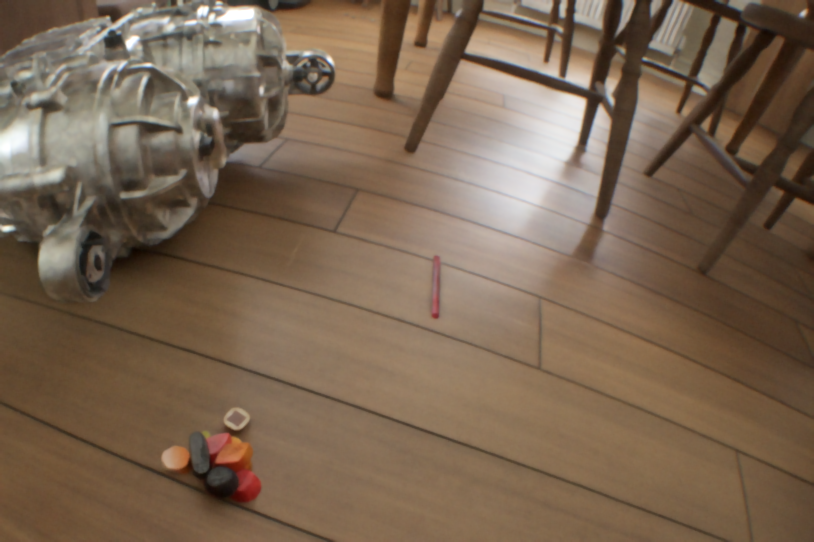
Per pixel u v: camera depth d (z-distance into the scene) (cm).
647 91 151.3
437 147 86.0
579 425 46.8
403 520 41.1
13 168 44.4
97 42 49.1
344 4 198.1
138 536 40.2
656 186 86.7
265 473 43.9
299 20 164.0
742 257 71.8
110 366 51.2
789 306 63.3
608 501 41.4
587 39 188.3
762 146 133.0
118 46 48.5
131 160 44.0
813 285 69.1
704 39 107.4
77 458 44.6
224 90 58.2
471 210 71.5
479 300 58.1
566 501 41.6
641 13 50.1
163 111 44.5
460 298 58.2
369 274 60.4
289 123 90.4
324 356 52.0
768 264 71.7
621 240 70.0
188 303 56.9
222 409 48.0
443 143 87.5
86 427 46.7
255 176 75.7
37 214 48.1
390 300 57.6
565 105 115.7
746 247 74.7
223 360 51.7
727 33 148.1
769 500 40.3
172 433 46.3
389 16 86.2
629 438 45.8
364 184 74.9
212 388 49.5
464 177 78.6
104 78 41.9
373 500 42.2
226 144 68.2
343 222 67.6
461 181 77.6
